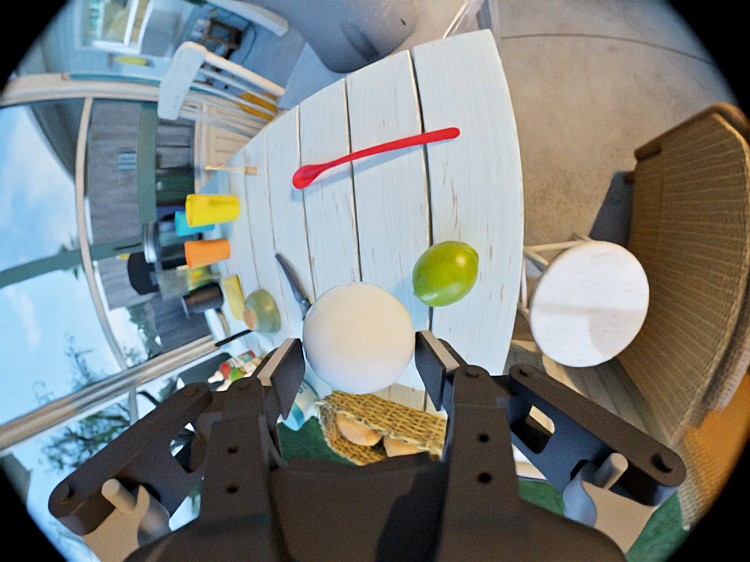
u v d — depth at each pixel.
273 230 0.371
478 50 0.123
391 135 0.206
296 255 0.344
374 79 0.192
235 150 0.987
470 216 0.189
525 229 0.697
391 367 0.073
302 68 0.347
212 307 0.596
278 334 0.457
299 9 0.145
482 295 0.202
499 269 0.186
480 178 0.173
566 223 0.596
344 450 0.347
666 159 0.165
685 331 0.137
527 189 0.650
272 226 0.368
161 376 0.692
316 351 0.077
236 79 1.454
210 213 0.363
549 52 0.375
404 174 0.213
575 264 0.318
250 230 0.415
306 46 0.321
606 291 0.285
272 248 0.381
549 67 0.409
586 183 0.506
